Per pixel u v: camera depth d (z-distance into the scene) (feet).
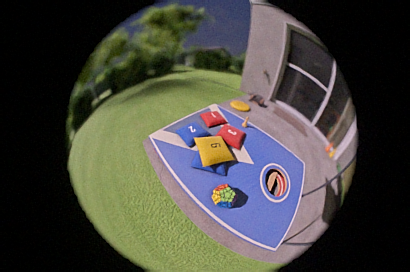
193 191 0.957
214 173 1.146
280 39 1.734
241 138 1.527
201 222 1.003
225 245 0.694
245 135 1.698
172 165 1.163
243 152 1.415
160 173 1.506
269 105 4.450
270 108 4.140
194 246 0.753
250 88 5.616
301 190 0.865
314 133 3.319
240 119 2.068
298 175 1.084
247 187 1.021
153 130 2.610
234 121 1.984
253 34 2.608
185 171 1.128
